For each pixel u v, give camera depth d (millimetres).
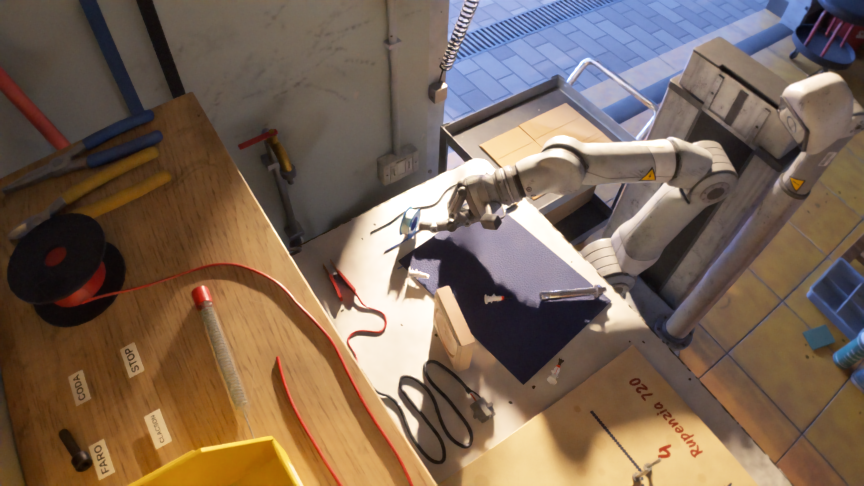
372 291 827
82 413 353
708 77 857
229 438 347
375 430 351
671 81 923
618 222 1239
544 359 757
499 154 1453
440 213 914
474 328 787
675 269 1138
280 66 1091
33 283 369
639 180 804
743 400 1516
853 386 1523
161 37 865
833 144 652
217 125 1105
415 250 866
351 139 1370
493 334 781
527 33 2586
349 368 377
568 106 1570
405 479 333
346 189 1502
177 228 448
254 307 405
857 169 2083
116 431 347
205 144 507
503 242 875
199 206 462
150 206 463
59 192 474
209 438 347
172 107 540
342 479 333
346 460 340
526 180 794
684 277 1126
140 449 341
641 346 771
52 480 325
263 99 1126
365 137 1395
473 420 711
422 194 938
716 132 890
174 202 465
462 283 831
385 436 347
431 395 727
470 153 1466
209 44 963
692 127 930
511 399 728
